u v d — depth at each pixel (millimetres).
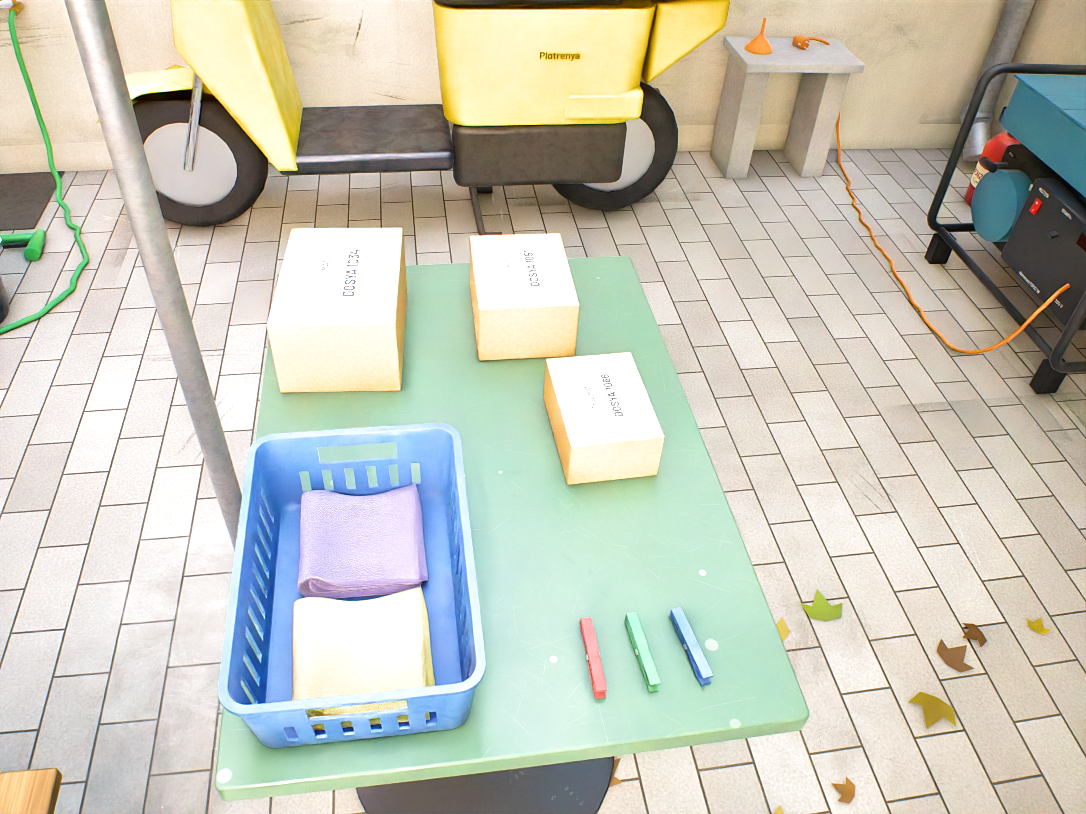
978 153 3037
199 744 1410
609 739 709
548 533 865
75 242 2475
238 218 2608
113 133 835
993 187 2348
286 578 806
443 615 786
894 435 2045
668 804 1379
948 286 2531
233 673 646
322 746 691
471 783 1370
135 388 2033
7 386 2016
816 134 2874
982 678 1573
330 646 731
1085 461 2012
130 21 2496
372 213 2663
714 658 769
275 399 988
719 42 2822
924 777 1428
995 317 2428
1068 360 2299
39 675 1481
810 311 2399
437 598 799
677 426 988
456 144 2380
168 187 2418
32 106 2616
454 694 639
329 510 836
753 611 808
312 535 807
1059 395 2188
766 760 1441
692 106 2967
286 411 974
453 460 820
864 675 1568
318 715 690
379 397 999
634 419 906
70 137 2703
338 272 1006
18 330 2170
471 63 2201
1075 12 2657
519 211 2714
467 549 734
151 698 1464
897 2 2811
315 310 950
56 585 1620
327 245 1047
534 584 819
